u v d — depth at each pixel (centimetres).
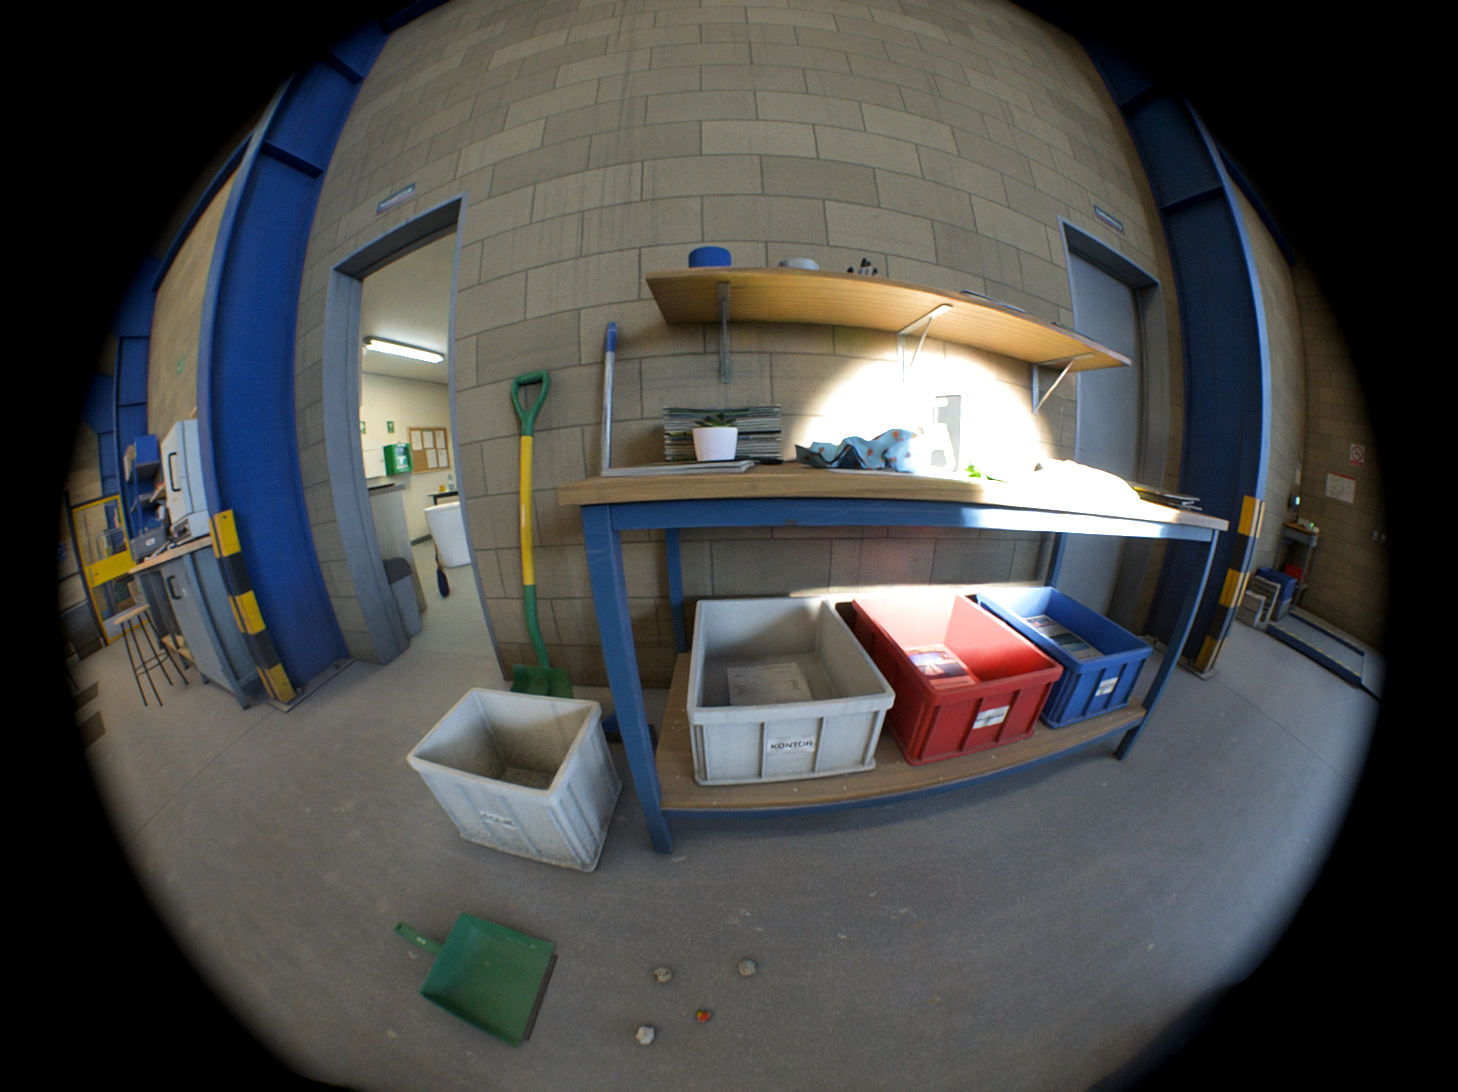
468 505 112.8
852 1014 32.8
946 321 77.2
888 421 104.1
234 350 51.0
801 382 100.8
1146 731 75.4
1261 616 104.2
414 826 64.8
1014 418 101.1
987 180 66.9
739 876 65.4
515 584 123.0
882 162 69.9
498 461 107.9
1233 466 68.0
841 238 83.2
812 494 41.9
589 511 44.6
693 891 61.8
